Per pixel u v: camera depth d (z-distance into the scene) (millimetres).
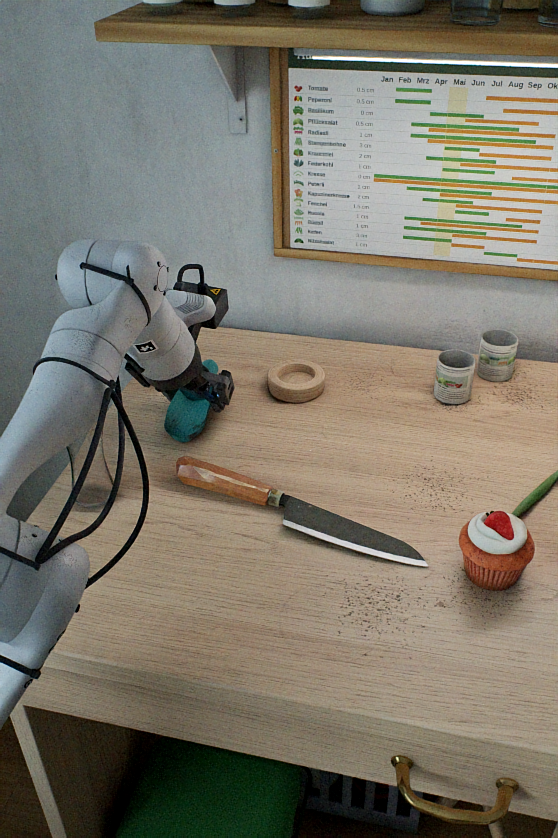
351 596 825
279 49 1041
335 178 1122
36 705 857
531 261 1122
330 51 876
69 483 979
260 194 1173
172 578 849
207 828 1138
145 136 1165
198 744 1247
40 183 1249
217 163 1162
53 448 682
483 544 798
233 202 1190
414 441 1037
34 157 1226
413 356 1209
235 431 1061
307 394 1106
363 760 770
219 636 786
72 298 783
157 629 794
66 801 1051
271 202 1176
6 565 599
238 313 1296
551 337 1190
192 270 1272
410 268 1182
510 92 1007
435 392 1114
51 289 1358
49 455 684
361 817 1389
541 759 689
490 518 807
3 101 1186
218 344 1247
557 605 811
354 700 725
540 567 854
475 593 826
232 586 839
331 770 793
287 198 1157
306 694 731
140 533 906
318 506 938
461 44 817
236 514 929
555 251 1106
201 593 832
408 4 885
